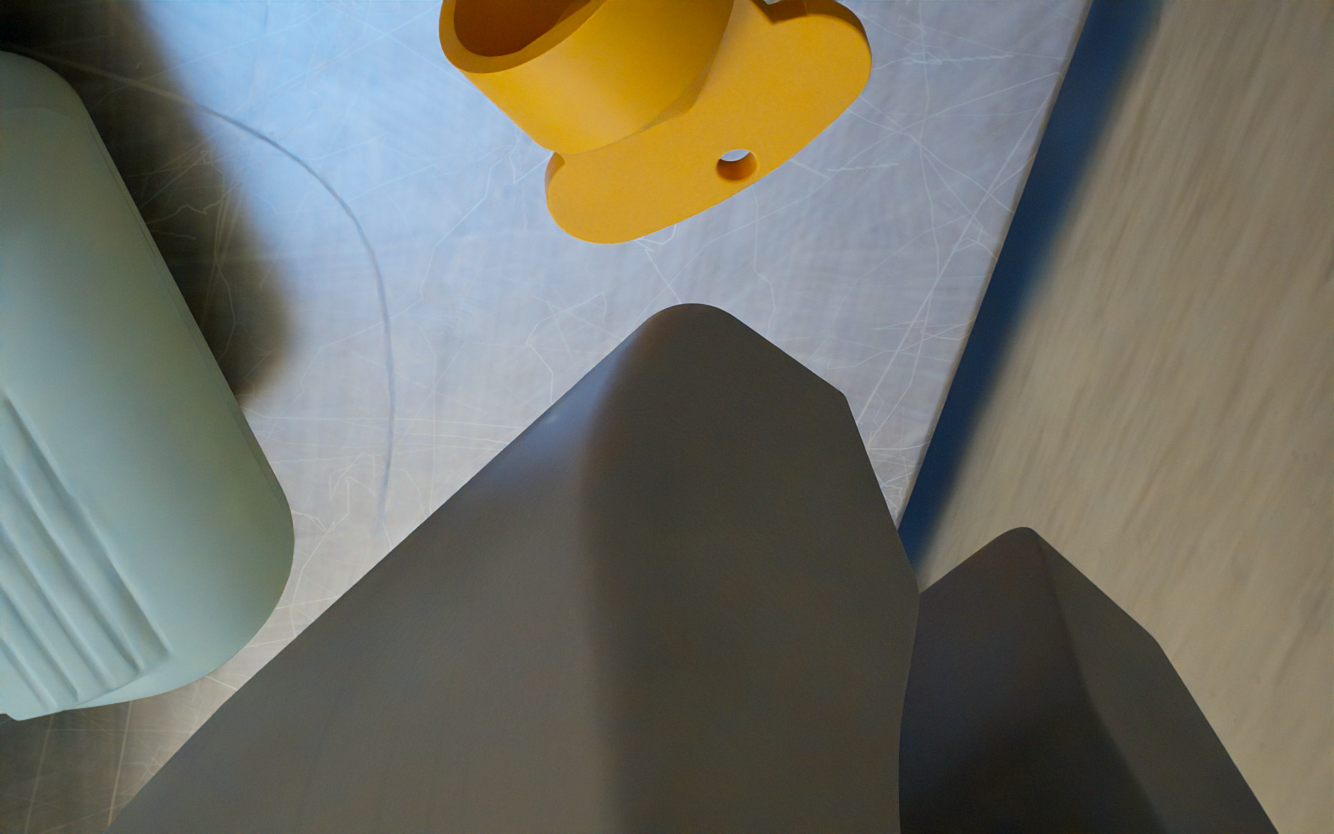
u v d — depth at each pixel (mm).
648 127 230
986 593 165
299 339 282
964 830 148
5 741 337
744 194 272
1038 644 154
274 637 325
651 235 275
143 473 246
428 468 302
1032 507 306
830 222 277
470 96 256
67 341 230
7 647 253
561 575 116
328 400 290
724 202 273
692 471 125
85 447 238
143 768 346
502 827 106
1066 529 293
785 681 113
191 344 251
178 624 261
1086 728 143
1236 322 246
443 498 307
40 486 238
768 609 118
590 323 285
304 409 291
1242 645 242
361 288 276
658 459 124
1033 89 265
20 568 244
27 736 336
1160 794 140
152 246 245
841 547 132
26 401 231
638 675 105
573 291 281
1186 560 257
